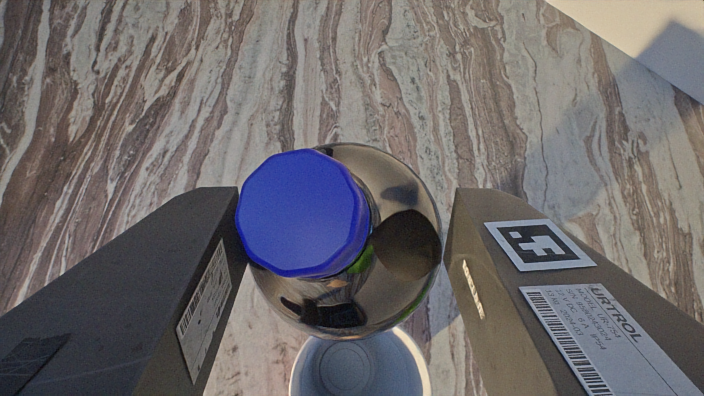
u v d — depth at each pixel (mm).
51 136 409
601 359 54
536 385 56
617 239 419
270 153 422
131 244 78
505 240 78
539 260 73
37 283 358
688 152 466
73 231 377
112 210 387
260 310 365
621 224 426
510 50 498
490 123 458
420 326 372
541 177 438
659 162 457
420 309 377
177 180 403
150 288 67
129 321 61
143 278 69
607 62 504
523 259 73
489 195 94
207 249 78
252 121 434
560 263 72
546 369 53
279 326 362
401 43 488
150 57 452
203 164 412
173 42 462
